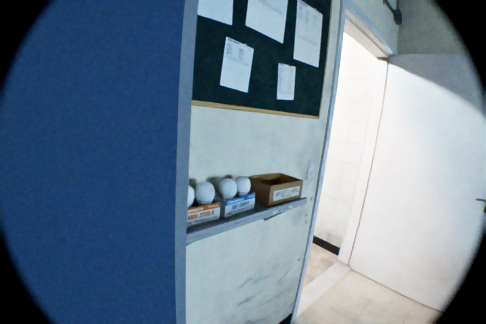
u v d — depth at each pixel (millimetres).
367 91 1998
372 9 1317
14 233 109
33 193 115
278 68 840
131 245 162
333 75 1128
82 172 131
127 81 138
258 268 1055
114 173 145
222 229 616
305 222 1260
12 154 104
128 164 150
